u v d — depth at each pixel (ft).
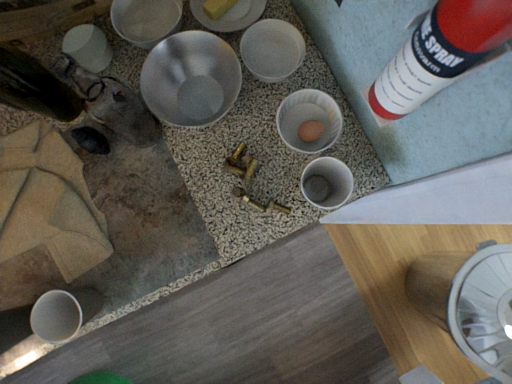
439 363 4.794
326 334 4.840
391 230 4.991
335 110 1.948
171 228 2.003
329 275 4.924
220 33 2.129
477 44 0.764
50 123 2.065
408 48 0.968
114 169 2.038
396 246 4.967
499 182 1.077
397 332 4.842
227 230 2.006
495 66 0.954
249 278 4.917
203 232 2.001
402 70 1.037
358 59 1.718
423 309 4.255
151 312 4.865
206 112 2.067
